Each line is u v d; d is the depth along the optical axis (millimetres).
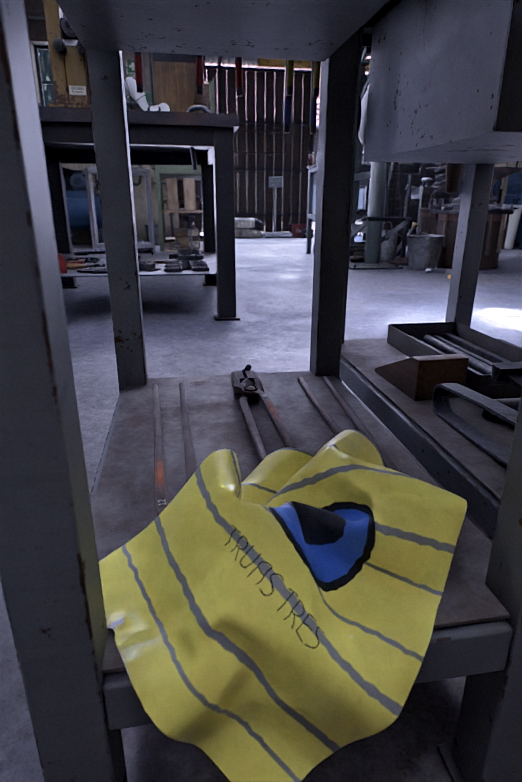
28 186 219
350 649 342
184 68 4538
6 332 235
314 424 690
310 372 905
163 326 2136
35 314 234
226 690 325
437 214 4148
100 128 701
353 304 2634
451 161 1025
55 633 297
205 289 3073
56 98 1863
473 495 594
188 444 601
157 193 3988
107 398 1342
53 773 336
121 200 736
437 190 1178
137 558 399
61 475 264
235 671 327
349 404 761
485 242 4026
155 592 372
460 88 678
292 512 374
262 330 2078
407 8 814
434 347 1118
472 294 1184
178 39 602
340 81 731
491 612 373
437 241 3931
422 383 820
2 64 200
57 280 262
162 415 717
